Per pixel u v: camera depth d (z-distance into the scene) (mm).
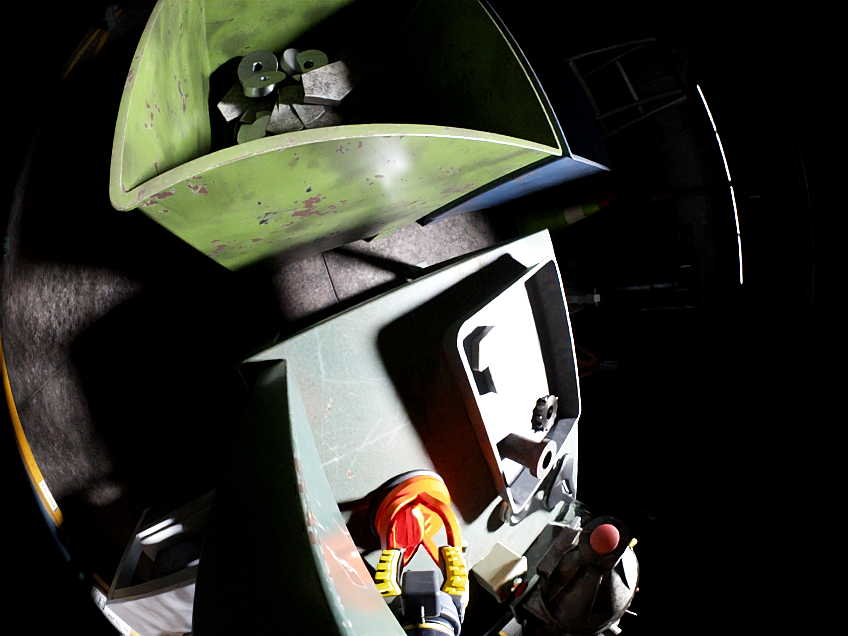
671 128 3553
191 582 117
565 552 310
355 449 236
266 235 282
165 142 119
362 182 256
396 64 516
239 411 553
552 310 416
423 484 252
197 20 123
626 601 158
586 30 1626
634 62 2050
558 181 695
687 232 4232
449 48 386
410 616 78
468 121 451
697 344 4836
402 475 259
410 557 221
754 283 2424
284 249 404
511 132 391
